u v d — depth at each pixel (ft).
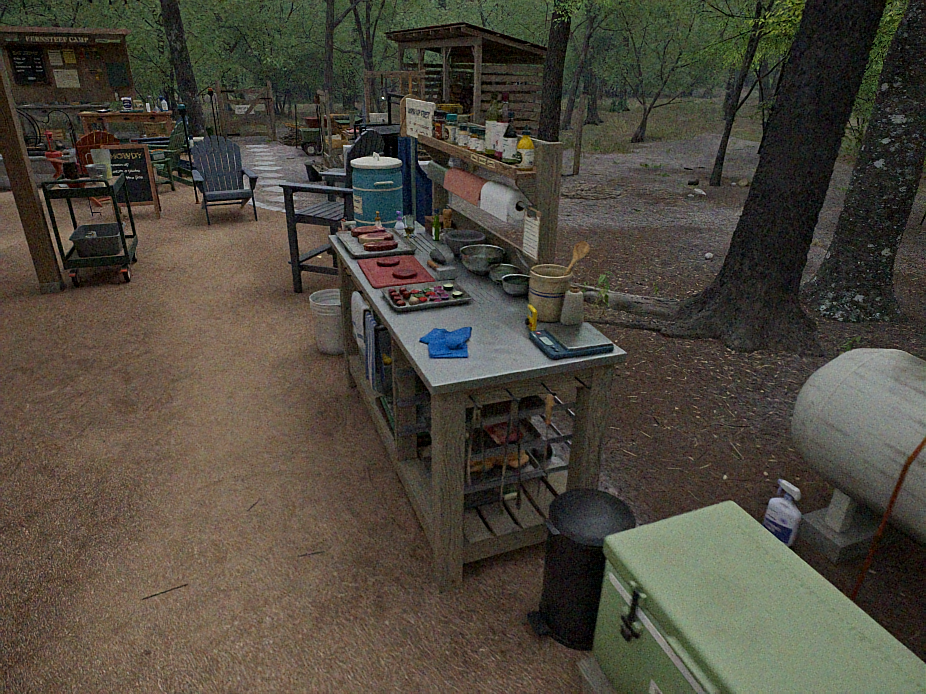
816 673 3.790
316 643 6.728
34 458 9.691
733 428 10.917
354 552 7.991
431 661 6.555
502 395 6.531
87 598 7.210
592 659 5.358
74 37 38.332
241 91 45.274
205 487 9.133
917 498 6.643
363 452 10.033
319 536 8.246
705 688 3.826
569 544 6.182
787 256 13.601
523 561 7.905
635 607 4.515
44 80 40.133
